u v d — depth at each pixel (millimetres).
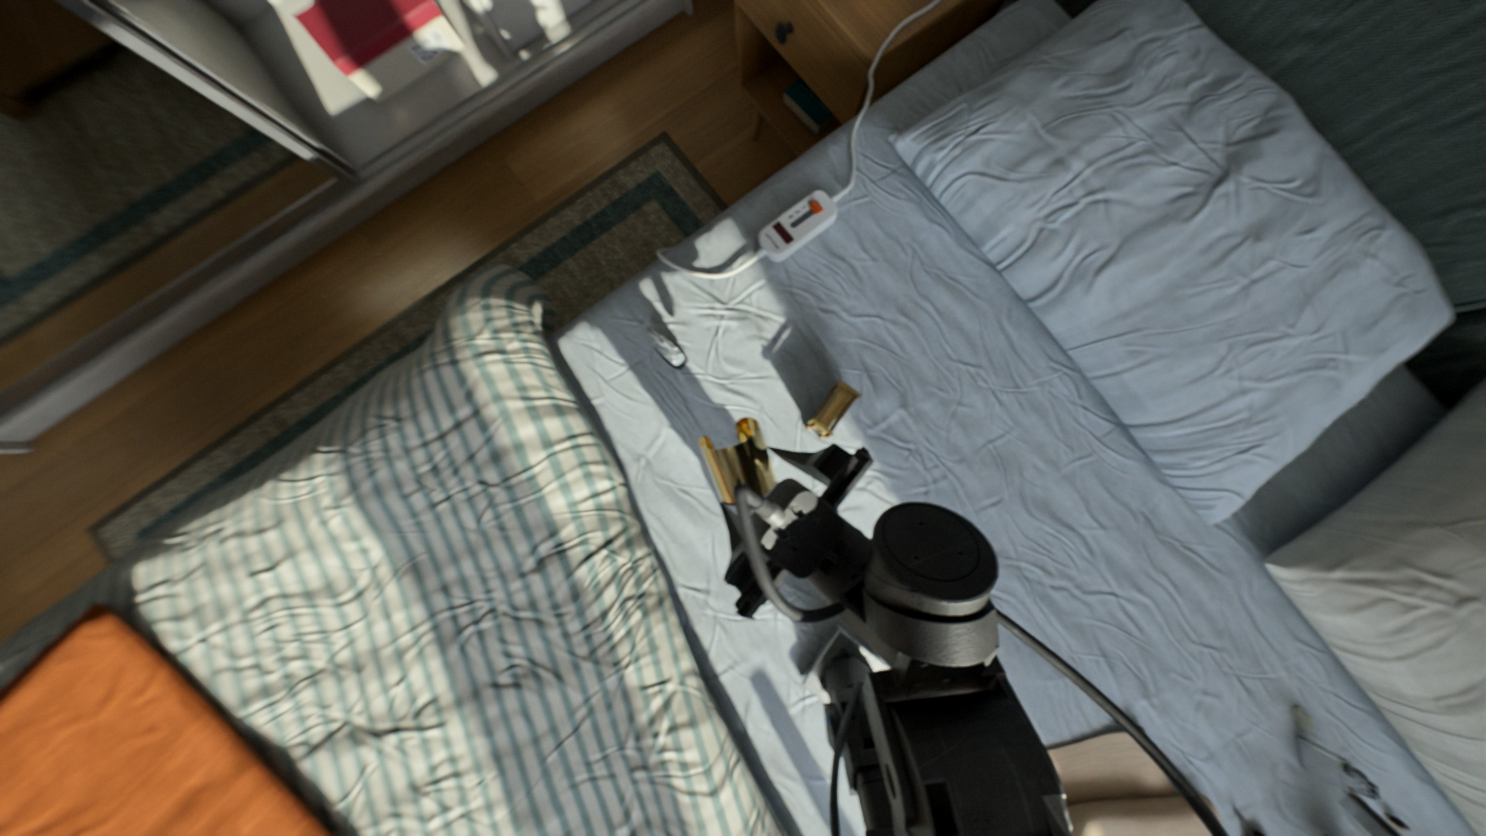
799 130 976
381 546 416
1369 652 425
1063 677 480
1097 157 420
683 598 482
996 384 520
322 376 1049
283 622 406
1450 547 412
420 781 397
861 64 631
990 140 450
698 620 479
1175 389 426
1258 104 432
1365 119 466
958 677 196
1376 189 491
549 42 1083
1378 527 437
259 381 1049
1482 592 398
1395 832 413
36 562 986
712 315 522
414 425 414
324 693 404
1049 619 487
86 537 995
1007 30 580
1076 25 484
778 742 465
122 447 1022
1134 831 440
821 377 517
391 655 409
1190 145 416
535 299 533
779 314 525
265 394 1045
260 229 959
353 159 1032
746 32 866
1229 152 415
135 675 387
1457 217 458
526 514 413
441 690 407
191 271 941
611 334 517
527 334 462
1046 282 458
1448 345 526
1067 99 438
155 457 1021
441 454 410
